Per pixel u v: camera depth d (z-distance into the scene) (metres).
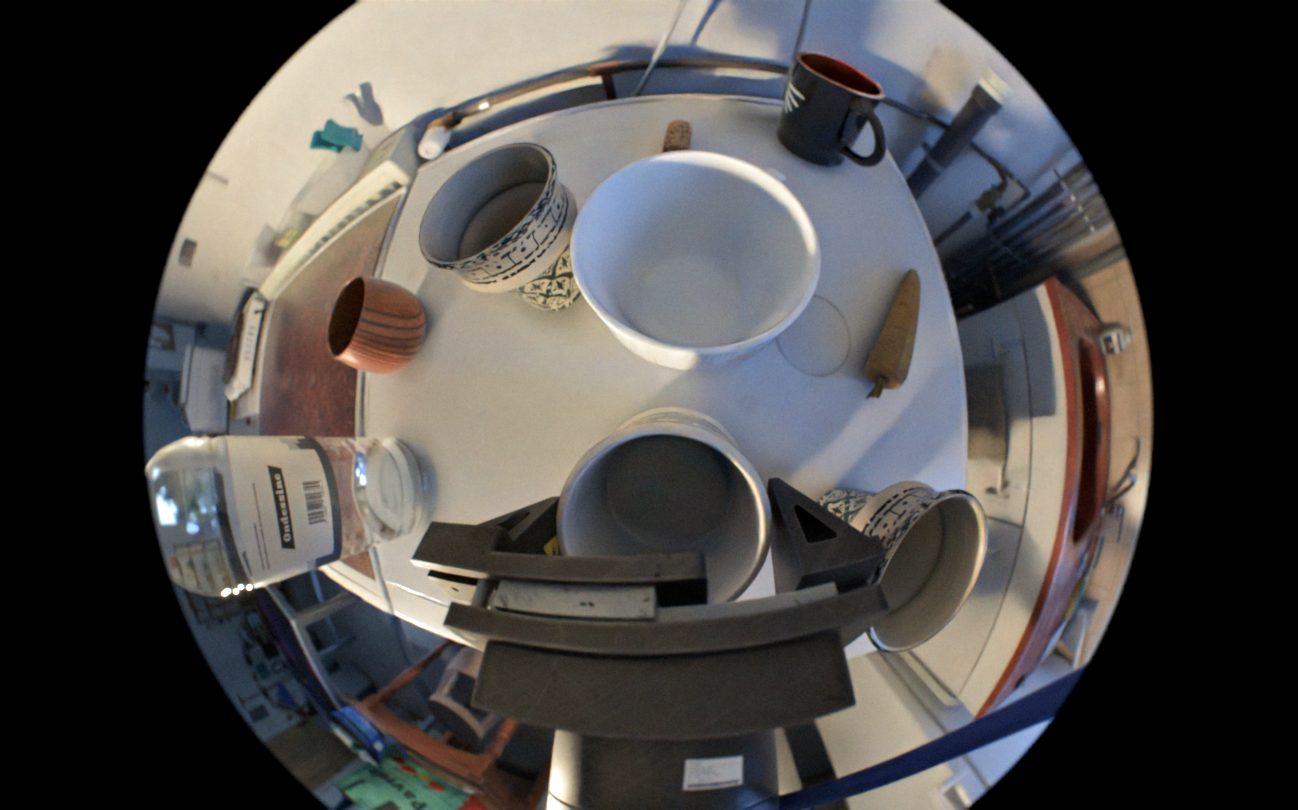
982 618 0.309
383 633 1.196
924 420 0.183
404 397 0.232
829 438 0.193
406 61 0.100
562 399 0.214
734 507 0.173
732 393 0.201
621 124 0.221
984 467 0.428
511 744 1.076
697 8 0.115
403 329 0.187
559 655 0.051
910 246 0.187
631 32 0.157
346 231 0.266
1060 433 0.192
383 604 0.233
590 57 0.193
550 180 0.103
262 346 0.311
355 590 0.241
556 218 0.122
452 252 0.132
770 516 0.101
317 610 0.529
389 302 0.169
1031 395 0.278
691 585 0.063
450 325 0.228
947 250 0.482
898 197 0.188
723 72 0.217
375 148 0.221
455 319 0.228
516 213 0.157
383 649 1.200
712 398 0.203
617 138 0.220
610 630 0.053
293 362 0.270
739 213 0.157
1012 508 0.316
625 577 0.063
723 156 0.124
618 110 0.222
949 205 0.328
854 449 0.190
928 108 0.144
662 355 0.135
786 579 0.093
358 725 0.310
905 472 0.184
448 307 0.229
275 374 0.284
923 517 0.119
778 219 0.137
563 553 0.108
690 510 0.194
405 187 0.249
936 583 0.098
